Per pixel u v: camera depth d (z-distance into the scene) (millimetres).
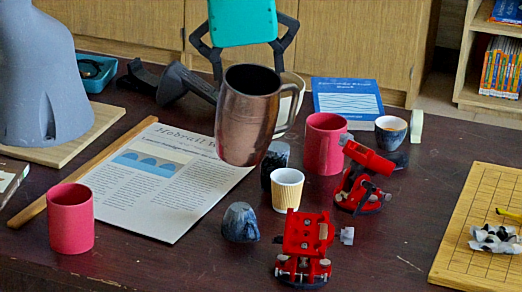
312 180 2117
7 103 2172
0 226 1968
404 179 2123
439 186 2102
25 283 1957
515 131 2297
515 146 2241
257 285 1821
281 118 2206
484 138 2270
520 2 3971
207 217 2000
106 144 2233
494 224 1953
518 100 4007
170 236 1932
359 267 1868
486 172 2112
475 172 2112
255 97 1596
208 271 1854
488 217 1973
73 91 2203
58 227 1867
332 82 2438
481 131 2296
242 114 1617
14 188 2063
